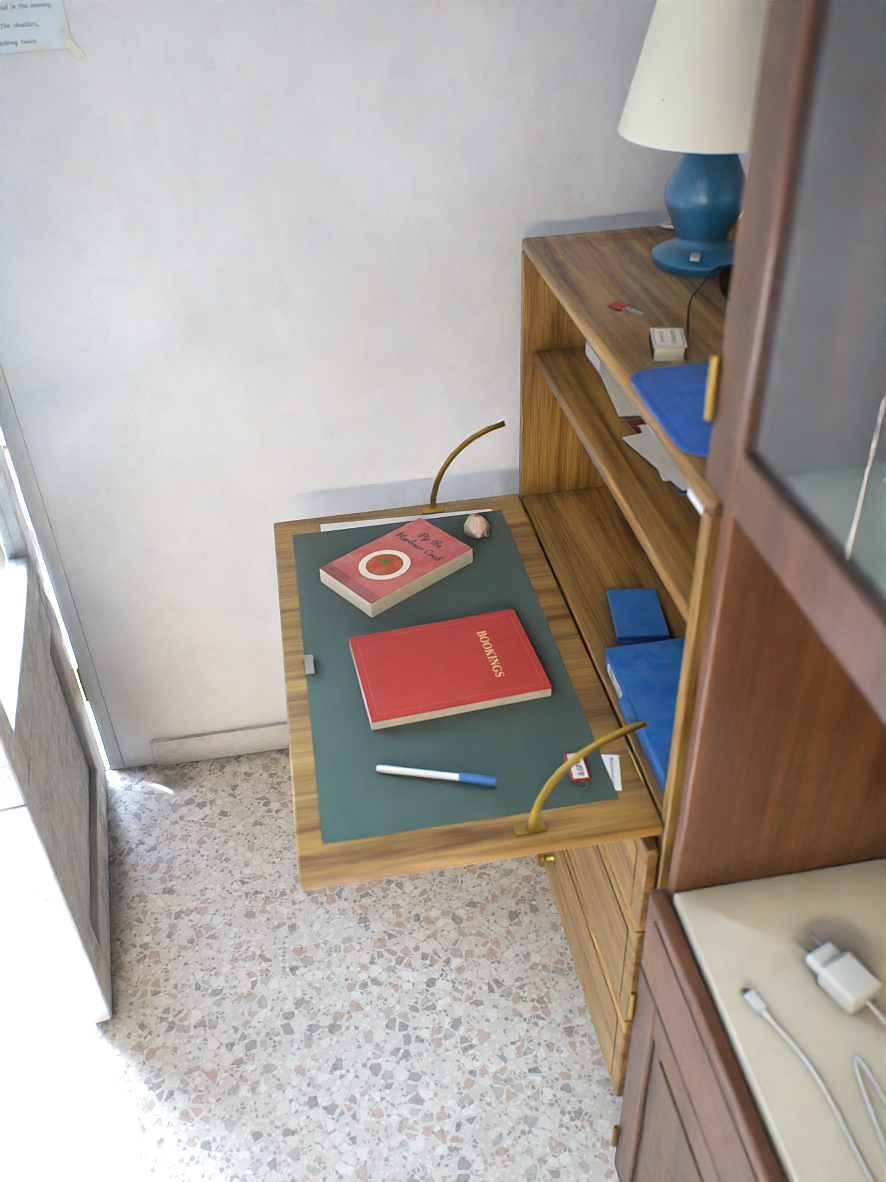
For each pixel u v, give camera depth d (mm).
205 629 2090
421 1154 1592
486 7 1521
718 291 1332
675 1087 1113
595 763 1273
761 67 634
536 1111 1638
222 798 2190
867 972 984
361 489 1961
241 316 1729
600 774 1258
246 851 2075
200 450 1859
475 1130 1618
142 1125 1643
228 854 2070
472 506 1758
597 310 1296
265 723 2263
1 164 1537
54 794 1729
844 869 1110
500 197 1685
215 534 1965
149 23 1463
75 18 1445
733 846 1066
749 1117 915
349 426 1880
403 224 1685
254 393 1813
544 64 1580
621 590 1519
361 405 1860
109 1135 1633
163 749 2245
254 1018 1784
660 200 1732
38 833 1498
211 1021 1782
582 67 1591
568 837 1184
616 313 1286
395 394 1858
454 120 1605
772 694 943
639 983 1205
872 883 1095
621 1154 1418
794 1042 958
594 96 1618
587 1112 1634
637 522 1219
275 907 1965
